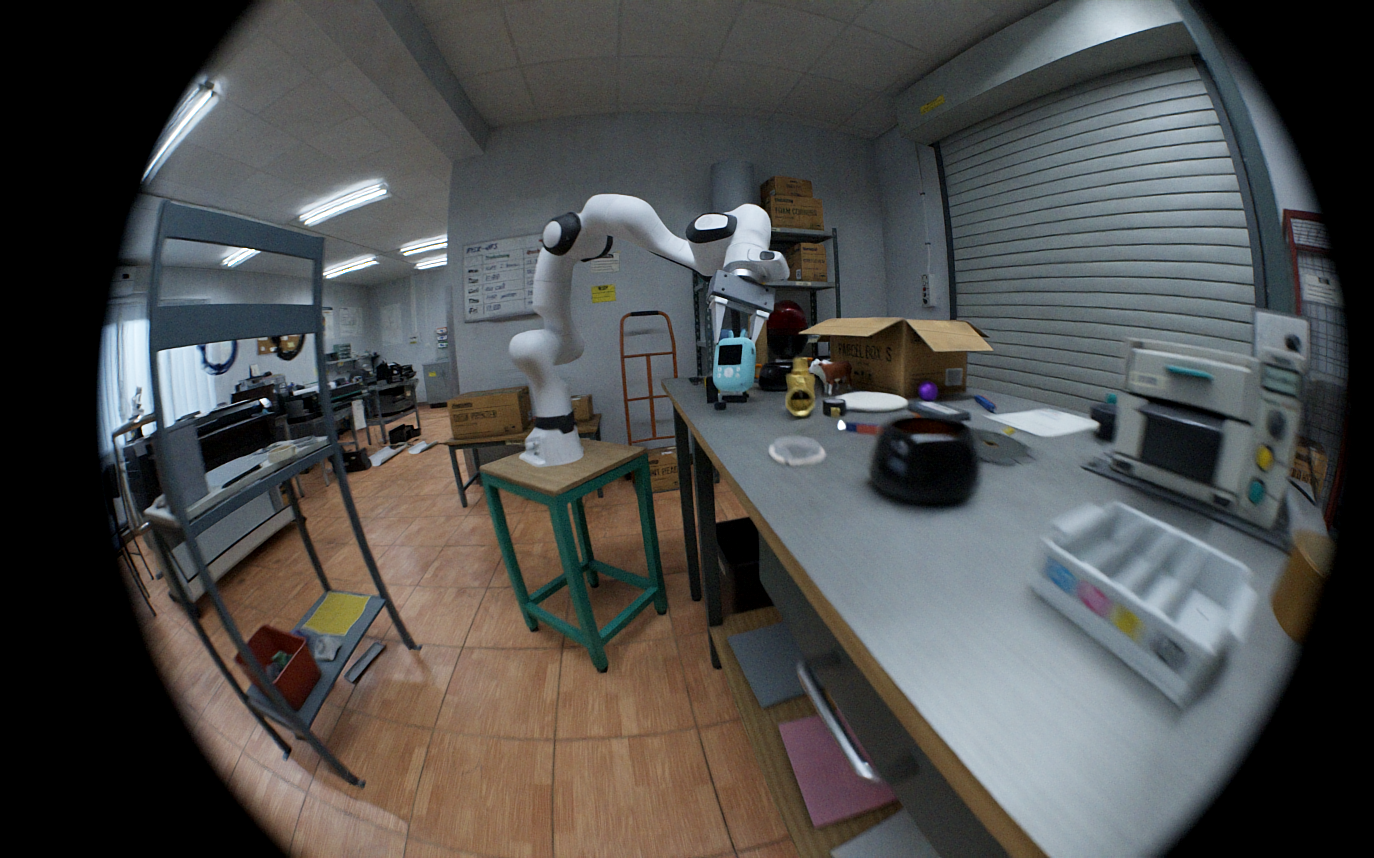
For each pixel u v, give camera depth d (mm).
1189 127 427
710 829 512
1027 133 1370
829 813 419
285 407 1913
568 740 744
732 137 2573
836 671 252
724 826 520
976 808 74
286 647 444
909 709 133
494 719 757
